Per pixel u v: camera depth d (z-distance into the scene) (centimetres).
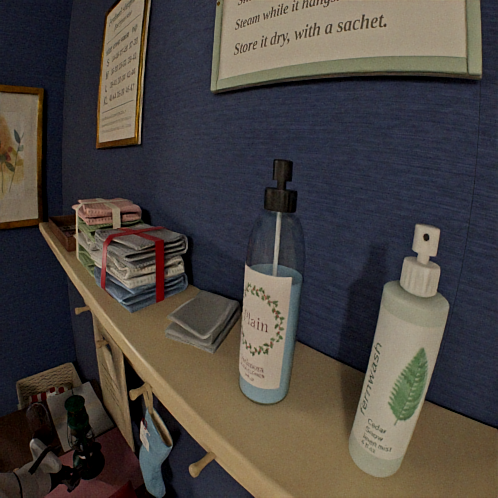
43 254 115.5
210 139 42.4
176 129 48.3
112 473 70.1
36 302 114.9
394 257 25.8
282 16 30.0
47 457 44.9
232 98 38.5
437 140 21.6
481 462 15.4
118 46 61.5
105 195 75.4
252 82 33.7
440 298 14.8
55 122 109.9
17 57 88.6
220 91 38.5
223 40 36.9
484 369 19.8
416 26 20.3
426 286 14.4
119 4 60.8
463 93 19.3
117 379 66.3
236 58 35.6
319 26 27.0
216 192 42.6
